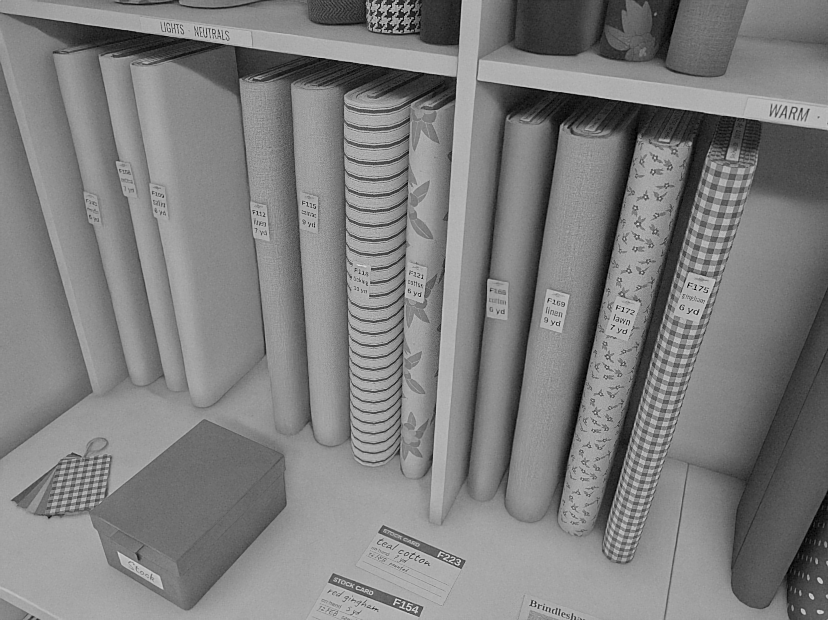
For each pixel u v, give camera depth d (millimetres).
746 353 955
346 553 916
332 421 1058
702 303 689
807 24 746
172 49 965
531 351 832
